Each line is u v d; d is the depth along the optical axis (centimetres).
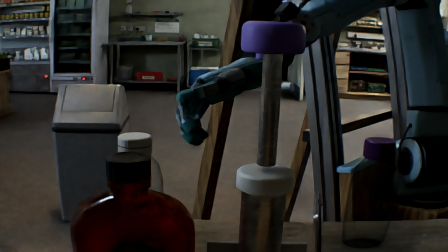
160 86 767.8
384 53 687.0
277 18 71.3
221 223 67.3
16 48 734.6
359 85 719.6
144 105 607.4
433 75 89.4
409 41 91.0
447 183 97.3
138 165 32.5
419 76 90.8
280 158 385.1
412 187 95.9
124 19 738.9
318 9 73.2
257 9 1181.4
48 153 376.9
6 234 223.2
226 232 64.3
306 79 92.7
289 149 413.3
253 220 33.2
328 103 90.9
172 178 328.9
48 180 311.8
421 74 90.3
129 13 716.8
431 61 89.1
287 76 888.2
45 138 425.3
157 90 740.2
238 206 281.3
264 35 29.1
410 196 96.2
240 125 504.3
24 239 220.1
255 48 29.6
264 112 32.0
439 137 93.4
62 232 232.9
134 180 32.7
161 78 727.8
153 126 488.5
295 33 29.3
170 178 328.7
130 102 627.4
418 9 88.9
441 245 58.6
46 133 444.6
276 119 32.1
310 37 70.7
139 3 731.1
